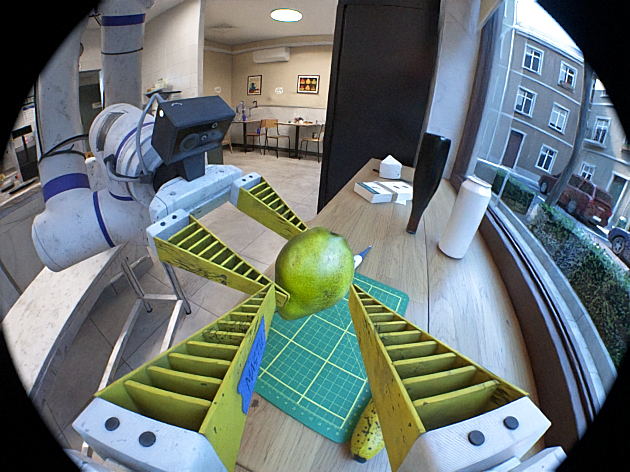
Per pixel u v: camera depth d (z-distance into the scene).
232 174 0.227
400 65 0.982
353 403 0.192
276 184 3.058
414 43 0.878
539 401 0.163
